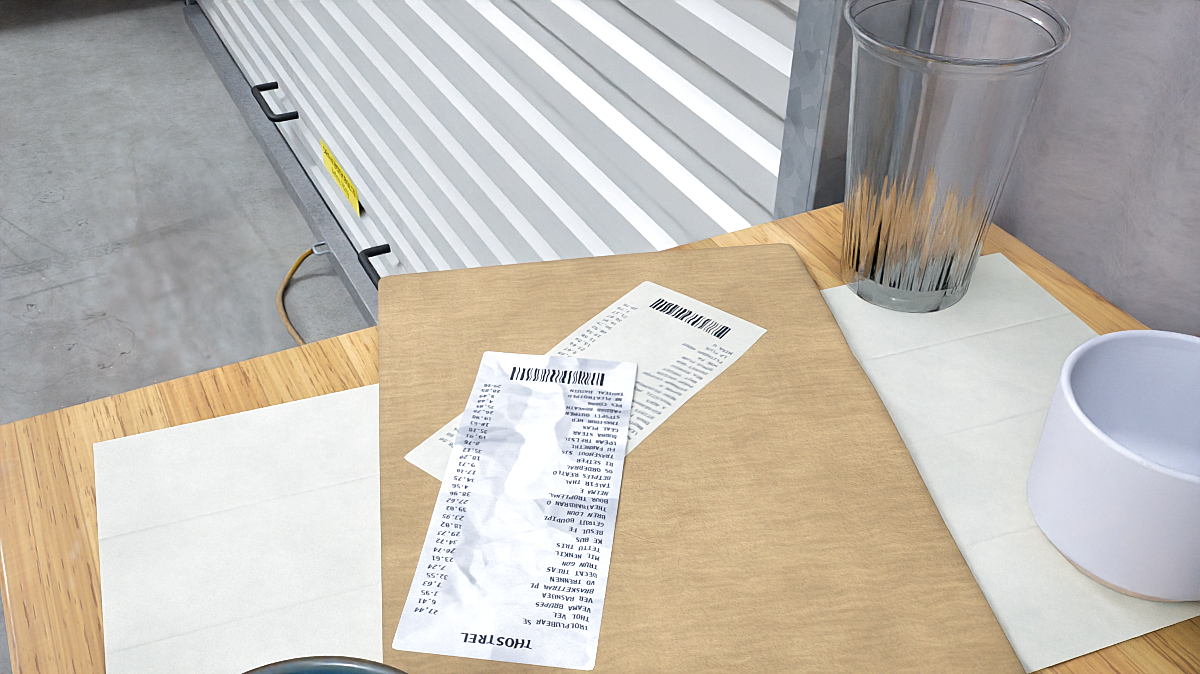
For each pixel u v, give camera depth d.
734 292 0.567
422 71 1.408
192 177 2.290
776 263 0.591
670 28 0.854
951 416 0.504
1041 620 0.415
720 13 0.803
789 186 0.731
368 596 0.418
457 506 0.446
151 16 2.940
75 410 0.498
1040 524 0.433
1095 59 0.581
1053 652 0.404
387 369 0.514
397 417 0.487
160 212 2.182
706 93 0.854
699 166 0.891
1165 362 0.446
